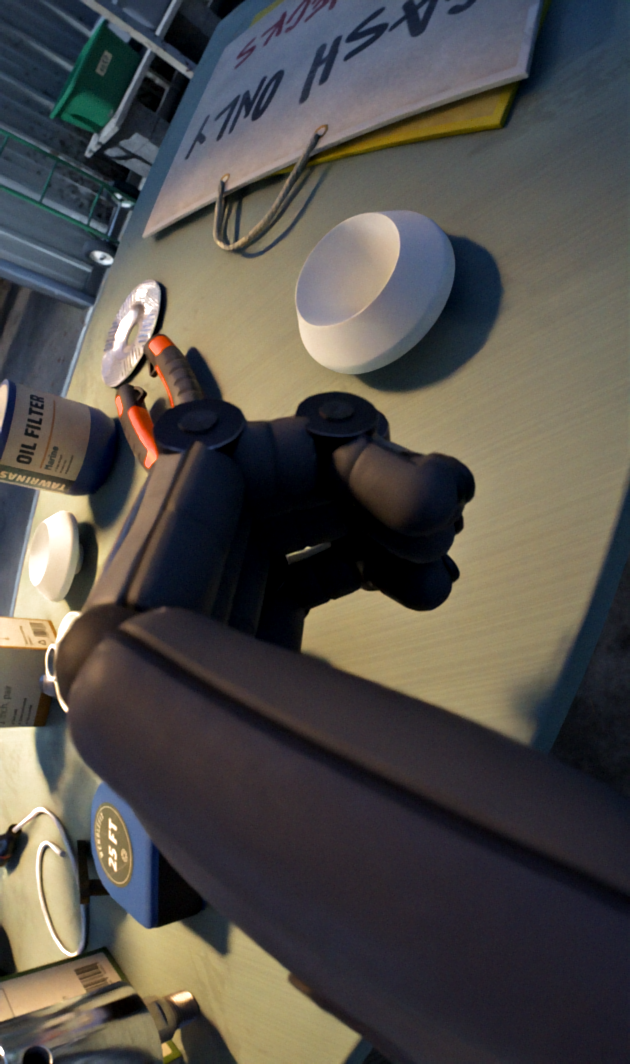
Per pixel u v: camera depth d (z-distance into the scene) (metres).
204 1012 0.231
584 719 0.786
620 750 0.733
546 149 0.159
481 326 0.176
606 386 0.141
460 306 0.183
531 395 0.159
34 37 2.094
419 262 0.164
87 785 0.356
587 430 0.145
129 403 0.322
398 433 0.198
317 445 0.072
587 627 0.142
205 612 0.057
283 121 0.275
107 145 2.446
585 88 0.147
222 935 0.230
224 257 0.317
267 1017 0.199
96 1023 0.190
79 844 0.336
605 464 0.140
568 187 0.152
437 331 0.190
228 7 2.558
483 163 0.180
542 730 0.145
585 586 0.140
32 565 0.405
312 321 0.196
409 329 0.172
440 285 0.166
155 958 0.270
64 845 0.381
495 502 0.165
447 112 0.191
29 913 0.442
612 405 0.139
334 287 0.207
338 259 0.201
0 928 0.524
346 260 0.201
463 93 0.177
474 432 0.174
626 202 0.137
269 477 0.072
